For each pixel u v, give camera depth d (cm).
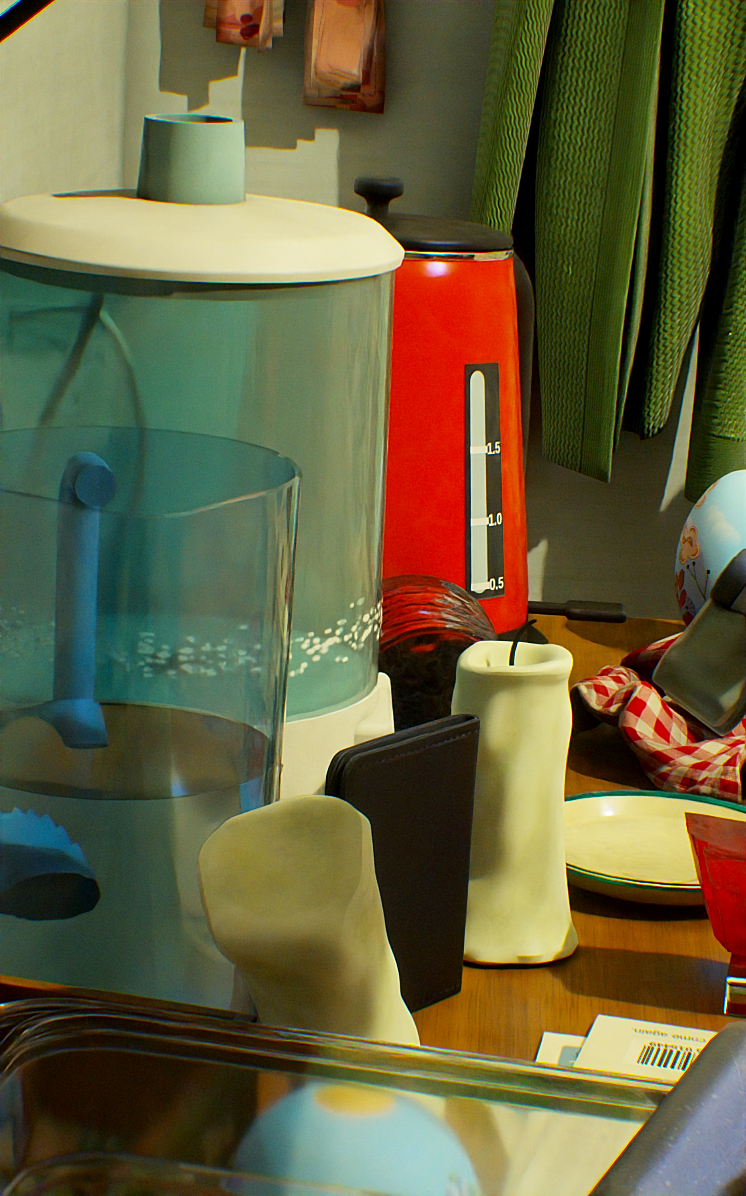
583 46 196.1
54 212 110.8
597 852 122.5
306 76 207.6
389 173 211.8
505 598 142.0
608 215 195.8
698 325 213.5
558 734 109.7
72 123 186.7
